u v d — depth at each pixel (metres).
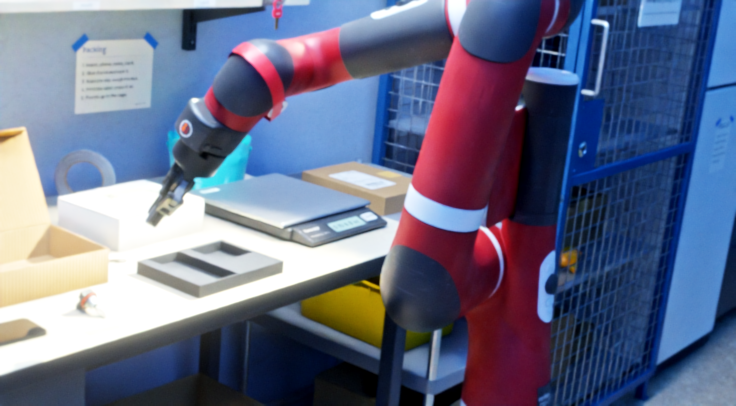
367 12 3.187
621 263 3.554
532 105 1.571
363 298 2.846
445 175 1.430
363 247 2.308
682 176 3.649
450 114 1.415
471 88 1.397
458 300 1.515
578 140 2.957
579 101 2.896
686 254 3.977
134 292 1.939
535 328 1.656
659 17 3.160
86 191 2.504
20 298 1.834
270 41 1.595
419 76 3.469
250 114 1.594
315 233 2.296
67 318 1.800
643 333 4.018
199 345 2.978
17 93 2.334
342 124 3.225
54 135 2.435
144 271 2.012
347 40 1.649
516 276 1.638
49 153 2.437
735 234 4.393
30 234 2.027
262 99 1.580
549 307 1.664
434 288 1.486
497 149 1.430
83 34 2.429
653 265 3.948
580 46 2.860
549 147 1.581
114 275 2.010
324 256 2.228
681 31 3.739
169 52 2.636
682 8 3.430
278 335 3.237
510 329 1.660
